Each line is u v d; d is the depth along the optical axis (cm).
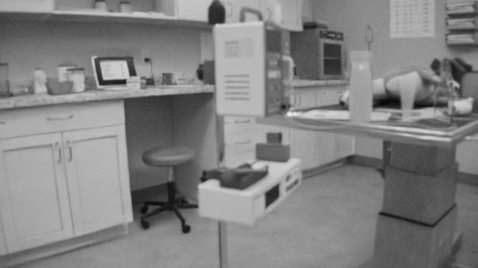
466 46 292.9
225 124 263.4
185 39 303.5
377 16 353.2
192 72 309.6
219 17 86.5
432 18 311.9
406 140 83.5
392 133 86.1
